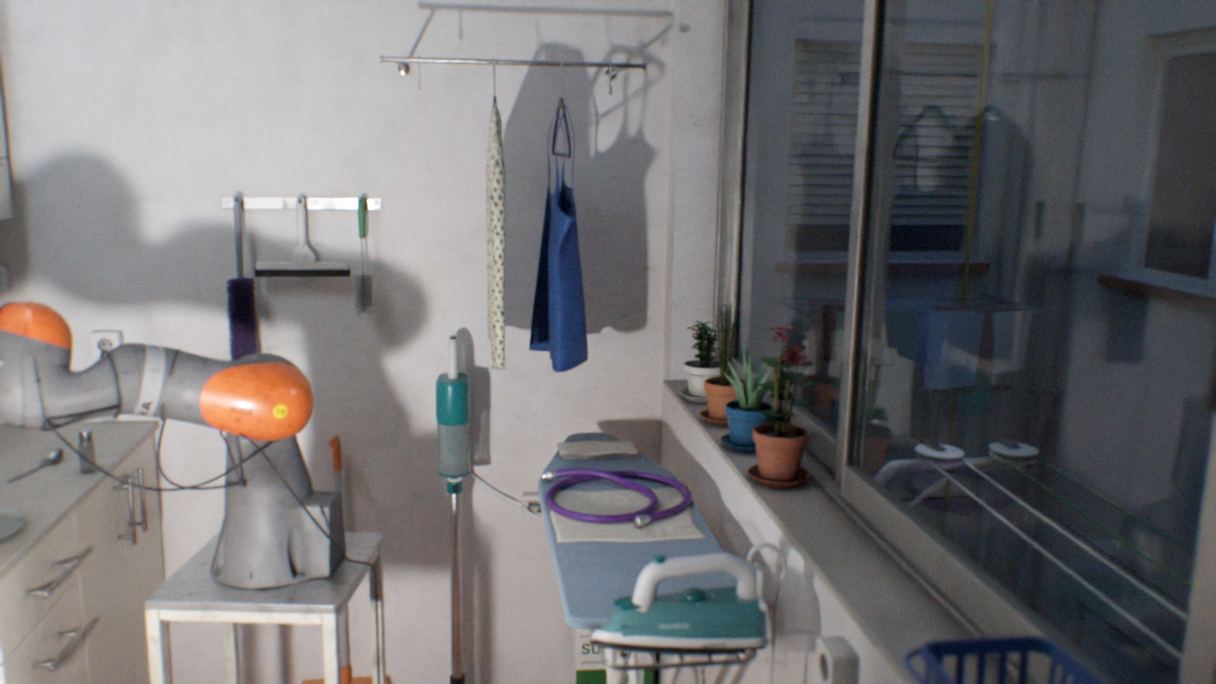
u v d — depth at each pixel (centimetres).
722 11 272.8
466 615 307.9
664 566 162.1
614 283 293.7
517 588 308.4
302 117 273.2
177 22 264.4
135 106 267.0
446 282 287.1
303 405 197.9
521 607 309.8
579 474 236.7
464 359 292.2
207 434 286.5
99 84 264.8
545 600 310.4
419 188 281.0
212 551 218.8
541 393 297.3
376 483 295.9
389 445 294.2
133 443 262.3
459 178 281.9
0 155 251.7
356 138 276.1
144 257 274.8
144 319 278.0
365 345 287.5
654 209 291.0
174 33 264.8
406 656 307.9
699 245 284.7
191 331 280.3
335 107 273.8
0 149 251.6
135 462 266.6
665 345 296.5
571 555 196.4
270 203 276.0
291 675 304.1
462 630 308.7
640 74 283.0
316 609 194.7
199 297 278.8
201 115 269.6
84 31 261.9
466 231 285.0
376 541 225.6
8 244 269.5
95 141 267.4
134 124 267.9
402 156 278.7
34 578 204.0
